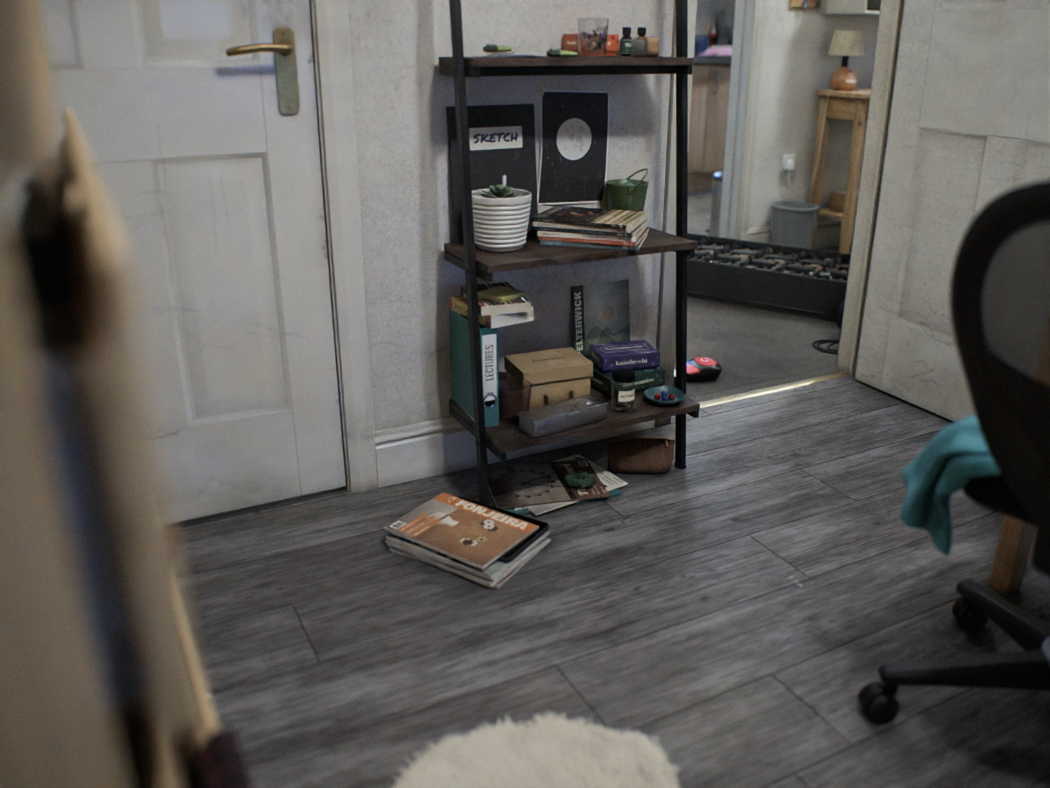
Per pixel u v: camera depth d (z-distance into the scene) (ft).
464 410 6.856
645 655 5.186
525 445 6.385
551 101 6.729
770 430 8.172
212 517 6.648
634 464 7.286
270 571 5.982
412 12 6.042
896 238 8.546
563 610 5.597
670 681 4.974
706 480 7.248
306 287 6.354
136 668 1.249
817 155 14.403
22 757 1.111
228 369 6.298
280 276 6.241
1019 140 7.235
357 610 5.583
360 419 6.825
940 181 8.004
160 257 5.830
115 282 0.986
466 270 6.173
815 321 11.327
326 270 6.380
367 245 6.449
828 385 9.237
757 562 6.112
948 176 7.919
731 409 8.631
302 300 6.372
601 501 6.917
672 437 8.024
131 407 1.039
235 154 5.837
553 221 6.513
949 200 7.954
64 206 2.234
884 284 8.774
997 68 7.288
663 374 7.305
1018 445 3.619
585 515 6.714
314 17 5.764
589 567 6.054
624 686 4.935
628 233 6.371
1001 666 4.450
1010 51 7.156
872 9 13.908
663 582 5.888
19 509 1.012
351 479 6.979
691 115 19.618
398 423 7.047
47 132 0.907
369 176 6.287
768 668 5.073
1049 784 4.227
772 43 13.492
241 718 4.672
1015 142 7.267
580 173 7.038
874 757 4.422
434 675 5.015
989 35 7.297
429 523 6.276
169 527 1.116
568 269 7.298
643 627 5.436
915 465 4.469
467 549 5.957
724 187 14.404
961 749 4.461
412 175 6.430
